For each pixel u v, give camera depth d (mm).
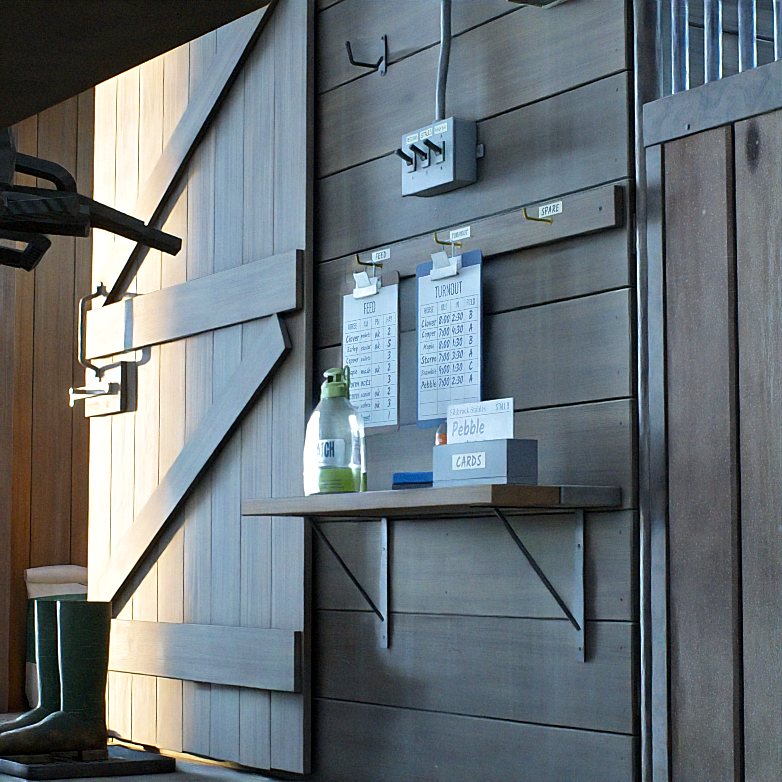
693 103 3107
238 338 4413
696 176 3100
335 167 4133
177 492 4620
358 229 4037
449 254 3686
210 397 4527
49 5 323
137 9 326
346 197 4088
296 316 4174
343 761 3986
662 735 3103
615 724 3208
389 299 3814
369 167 4009
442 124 3651
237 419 4369
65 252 6515
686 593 3074
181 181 4728
